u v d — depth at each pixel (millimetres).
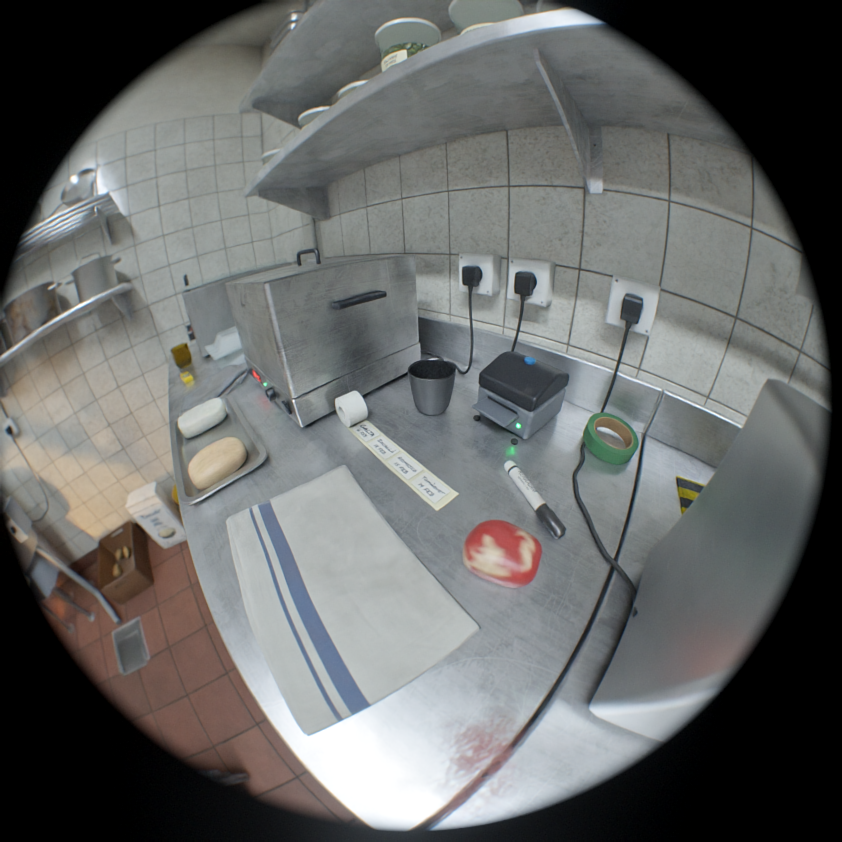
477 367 667
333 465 418
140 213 680
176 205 795
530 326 540
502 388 435
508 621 213
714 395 298
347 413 467
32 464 495
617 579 222
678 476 316
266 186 608
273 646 187
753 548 59
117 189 533
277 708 136
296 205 742
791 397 62
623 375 417
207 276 1068
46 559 420
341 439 470
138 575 783
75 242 480
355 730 128
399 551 287
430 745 116
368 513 333
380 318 530
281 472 405
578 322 459
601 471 363
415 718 140
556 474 372
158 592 830
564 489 346
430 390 468
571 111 195
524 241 462
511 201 436
